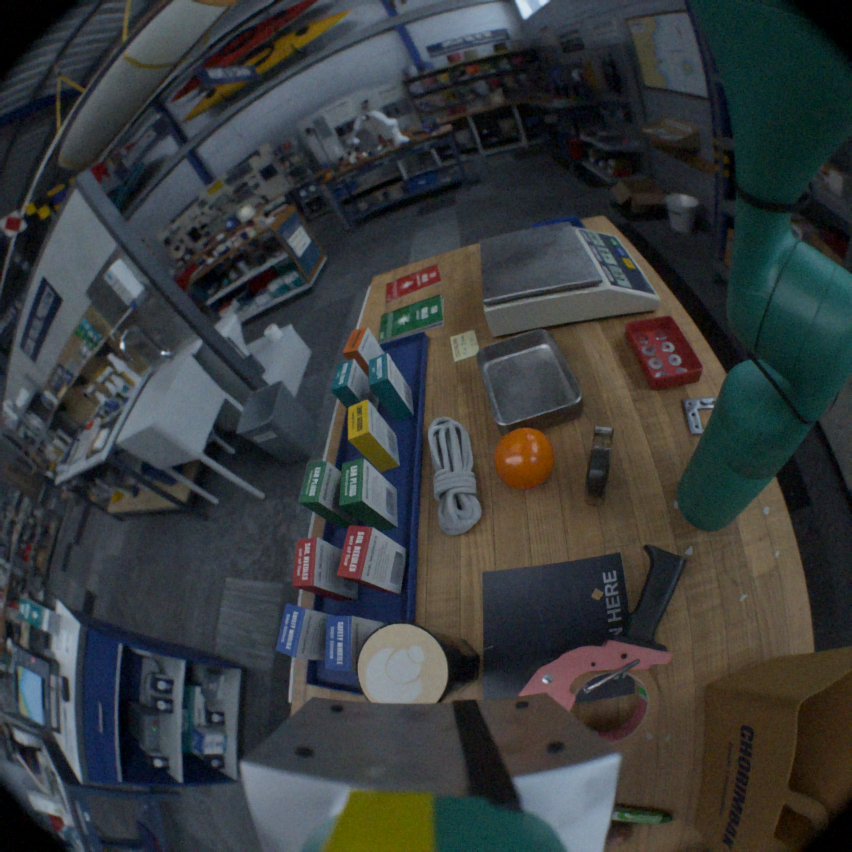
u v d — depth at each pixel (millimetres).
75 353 1568
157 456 1544
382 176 5239
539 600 364
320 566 388
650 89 1554
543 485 444
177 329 1552
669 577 284
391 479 535
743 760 103
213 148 4661
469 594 398
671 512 356
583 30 1700
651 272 592
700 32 422
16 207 2380
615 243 605
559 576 371
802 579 226
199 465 2104
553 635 334
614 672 240
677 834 113
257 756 68
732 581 277
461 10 2768
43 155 1989
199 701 1104
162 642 1142
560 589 362
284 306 3582
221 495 2141
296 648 323
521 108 4323
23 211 1821
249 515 1927
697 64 845
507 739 93
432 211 3705
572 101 2642
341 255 3858
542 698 131
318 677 386
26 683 333
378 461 524
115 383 1620
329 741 90
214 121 4051
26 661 391
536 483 410
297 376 2486
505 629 358
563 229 620
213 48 2597
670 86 1287
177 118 3788
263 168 5055
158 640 1152
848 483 683
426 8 2682
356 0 2485
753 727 113
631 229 2213
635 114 1964
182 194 5368
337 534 512
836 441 766
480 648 355
